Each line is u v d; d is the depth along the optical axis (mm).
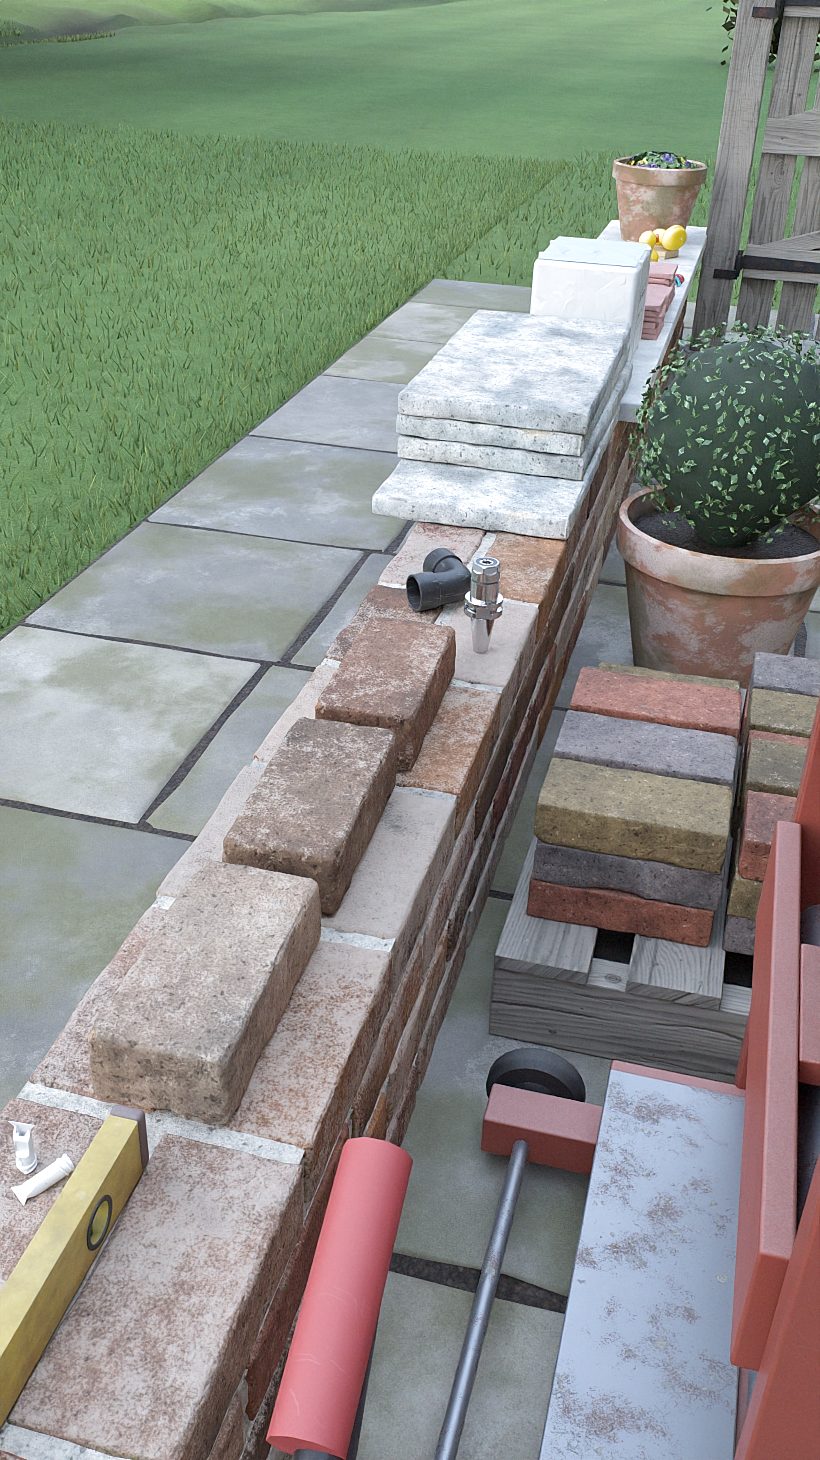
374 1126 1169
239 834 1142
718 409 1879
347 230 5665
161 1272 843
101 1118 956
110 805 1828
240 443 3167
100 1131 875
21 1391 773
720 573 1934
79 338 3941
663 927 1420
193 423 3285
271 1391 951
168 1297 827
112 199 6079
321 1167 980
